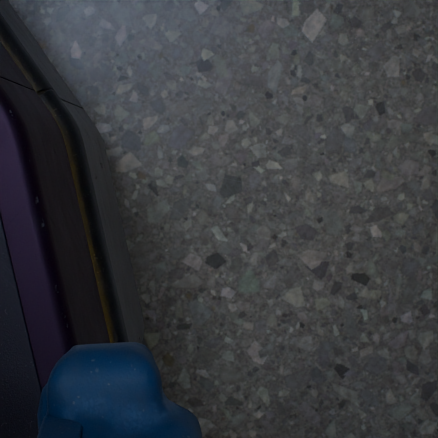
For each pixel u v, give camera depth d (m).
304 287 0.560
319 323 0.562
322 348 0.563
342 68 0.551
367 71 0.552
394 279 0.560
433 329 0.563
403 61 0.552
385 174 0.556
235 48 0.550
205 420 0.565
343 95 0.552
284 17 0.549
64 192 0.346
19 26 0.477
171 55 0.549
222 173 0.555
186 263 0.558
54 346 0.300
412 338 0.563
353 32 0.550
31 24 0.547
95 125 0.552
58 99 0.390
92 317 0.348
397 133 0.554
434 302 0.562
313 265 0.559
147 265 0.558
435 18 0.550
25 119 0.304
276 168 0.555
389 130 0.554
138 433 0.131
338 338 0.562
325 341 0.562
